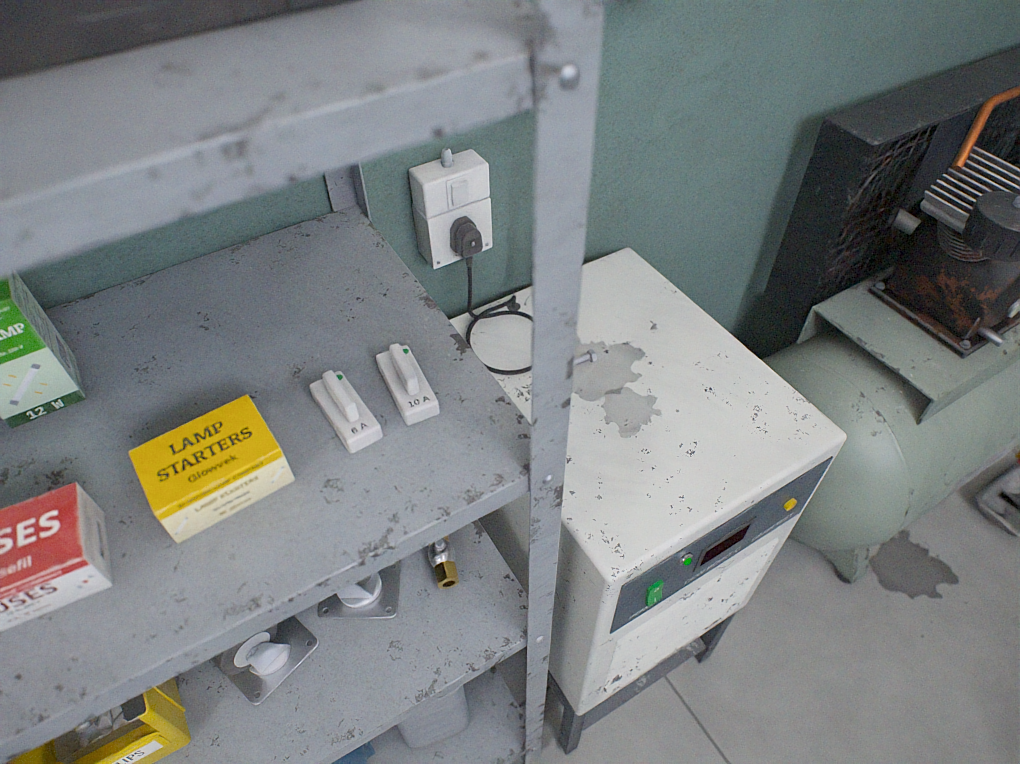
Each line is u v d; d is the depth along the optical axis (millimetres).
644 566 755
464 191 839
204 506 513
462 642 826
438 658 814
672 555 779
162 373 640
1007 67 1254
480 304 1071
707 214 1230
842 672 1444
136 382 633
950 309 1211
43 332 576
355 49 307
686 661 1468
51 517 486
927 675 1434
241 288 720
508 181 937
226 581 500
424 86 286
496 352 956
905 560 1612
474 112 307
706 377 918
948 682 1423
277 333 673
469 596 865
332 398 592
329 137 278
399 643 827
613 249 1155
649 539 760
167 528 503
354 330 674
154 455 522
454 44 309
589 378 921
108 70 299
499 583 876
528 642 830
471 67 293
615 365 936
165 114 270
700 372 925
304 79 288
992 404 1269
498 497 556
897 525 1241
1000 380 1281
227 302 706
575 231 388
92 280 724
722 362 936
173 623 479
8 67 291
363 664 811
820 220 1218
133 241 720
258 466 521
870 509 1207
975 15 1260
